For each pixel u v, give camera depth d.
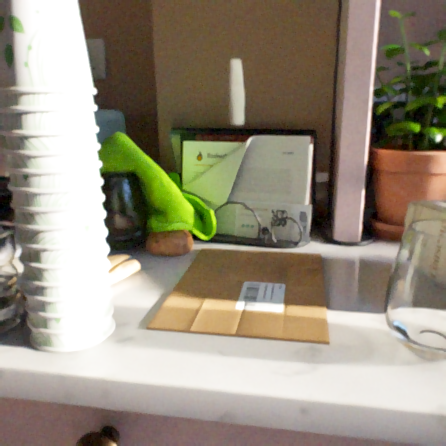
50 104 0.347
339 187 0.685
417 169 0.654
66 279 0.386
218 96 0.836
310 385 0.352
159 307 0.488
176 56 0.830
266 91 0.819
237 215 0.716
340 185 0.684
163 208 0.654
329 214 0.855
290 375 0.365
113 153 0.635
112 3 0.958
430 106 0.667
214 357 0.392
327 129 0.818
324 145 0.827
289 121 0.826
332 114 0.814
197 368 0.376
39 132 0.348
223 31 0.803
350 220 0.696
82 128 0.369
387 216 0.719
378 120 0.854
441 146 0.690
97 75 0.997
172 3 0.805
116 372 0.371
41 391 0.378
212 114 0.847
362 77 0.637
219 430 0.384
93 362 0.386
